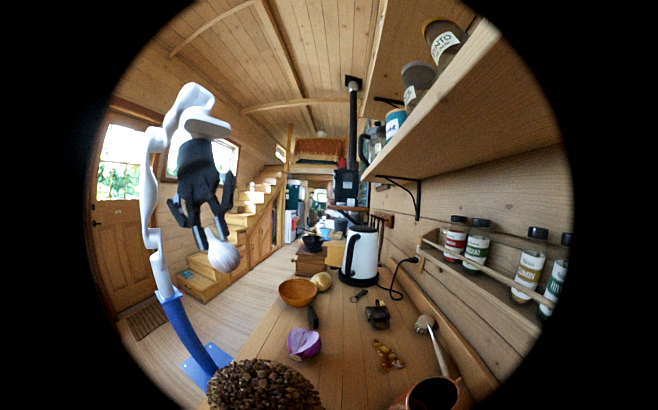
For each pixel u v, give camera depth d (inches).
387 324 11.36
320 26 31.00
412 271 18.56
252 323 41.46
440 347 6.93
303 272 22.70
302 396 3.15
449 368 4.19
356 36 33.66
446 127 4.96
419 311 13.07
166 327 18.55
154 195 11.50
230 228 72.87
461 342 5.20
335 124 130.20
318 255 22.19
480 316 5.13
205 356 14.78
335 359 7.92
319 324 12.22
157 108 23.06
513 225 4.30
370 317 12.49
